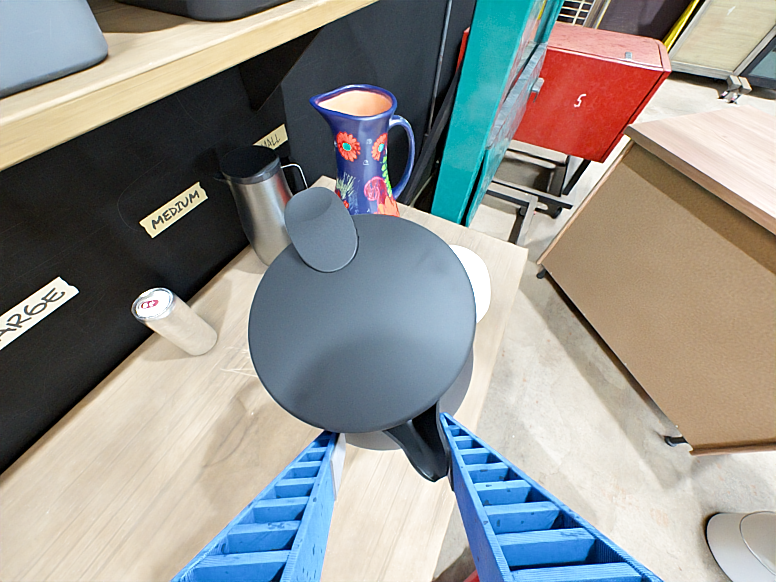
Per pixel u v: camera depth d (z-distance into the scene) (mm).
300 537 72
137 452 429
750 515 941
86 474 412
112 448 431
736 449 934
